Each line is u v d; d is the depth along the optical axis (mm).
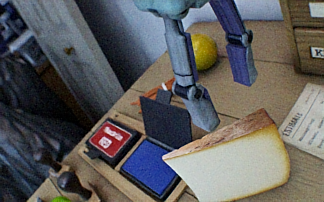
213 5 148
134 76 1260
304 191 247
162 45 869
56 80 1405
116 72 1387
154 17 769
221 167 232
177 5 106
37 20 1015
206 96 156
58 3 720
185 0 107
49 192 456
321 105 304
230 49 173
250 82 185
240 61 173
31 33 1236
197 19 654
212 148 213
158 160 364
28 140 611
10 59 969
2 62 932
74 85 1234
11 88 928
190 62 136
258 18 522
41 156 423
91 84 1014
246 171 239
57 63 1232
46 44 1119
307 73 349
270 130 202
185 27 712
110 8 893
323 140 271
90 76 956
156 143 392
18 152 591
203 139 219
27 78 968
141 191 346
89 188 385
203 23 626
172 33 128
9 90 924
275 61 406
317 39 289
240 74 184
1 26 1621
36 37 1176
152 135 399
